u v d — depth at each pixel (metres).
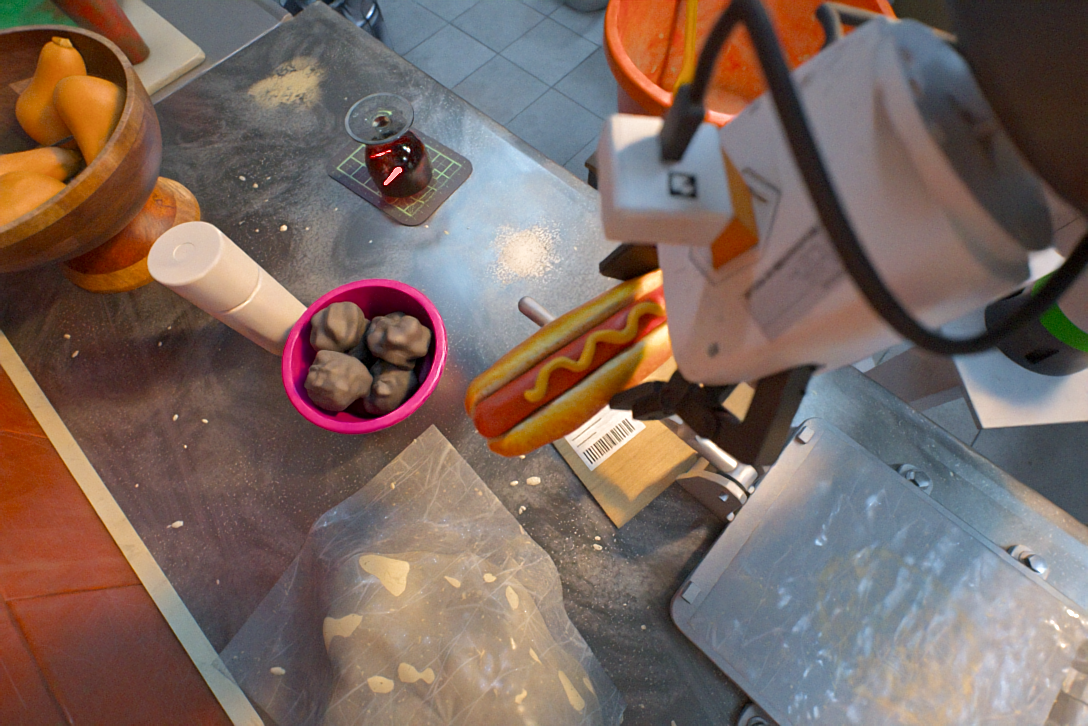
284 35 0.725
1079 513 1.248
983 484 0.441
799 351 0.145
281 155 0.632
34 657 0.311
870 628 0.384
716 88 1.287
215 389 0.509
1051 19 0.079
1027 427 1.337
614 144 0.132
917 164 0.108
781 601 0.393
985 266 0.109
